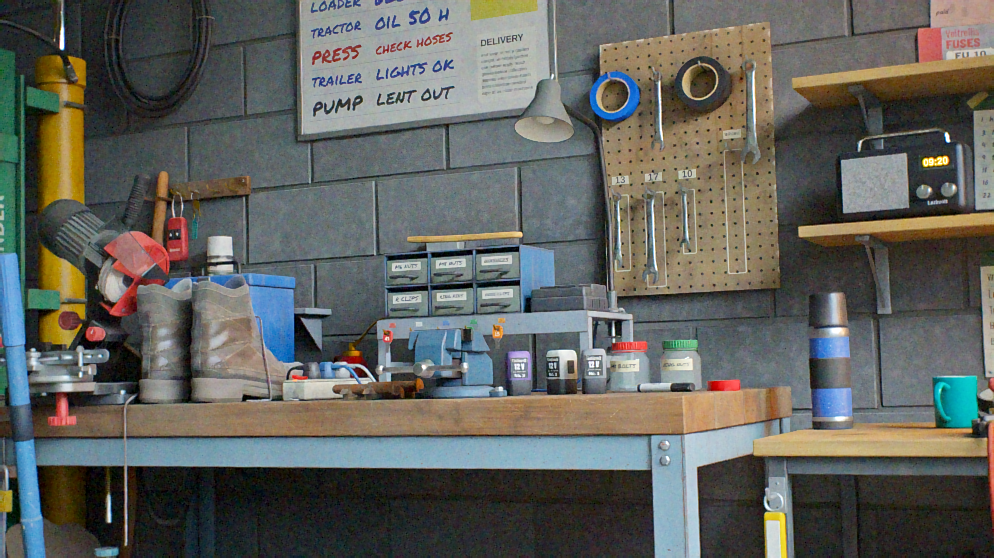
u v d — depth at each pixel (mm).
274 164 3536
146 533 3661
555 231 3175
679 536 2224
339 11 3460
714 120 2992
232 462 2633
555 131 2670
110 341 2842
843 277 2875
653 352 3053
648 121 3060
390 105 3379
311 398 2672
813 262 2905
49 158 3537
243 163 3580
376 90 3399
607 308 2808
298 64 3503
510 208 3229
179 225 3597
